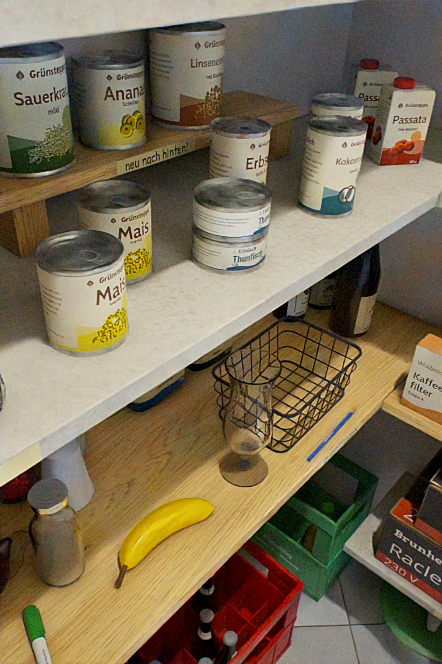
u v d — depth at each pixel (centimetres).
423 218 119.2
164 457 94.1
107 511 85.3
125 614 73.1
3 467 41.0
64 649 69.4
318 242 69.7
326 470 172.8
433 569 119.0
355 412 104.2
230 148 68.0
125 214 55.9
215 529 83.5
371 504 165.8
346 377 101.5
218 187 63.6
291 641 147.7
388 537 124.2
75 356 50.5
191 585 76.5
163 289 59.9
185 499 83.4
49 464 80.4
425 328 126.3
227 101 89.8
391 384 110.8
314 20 104.1
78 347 50.0
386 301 133.7
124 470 91.6
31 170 61.8
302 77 108.4
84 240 50.5
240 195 62.0
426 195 82.7
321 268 65.7
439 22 102.0
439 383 99.0
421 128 89.3
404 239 124.1
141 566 78.4
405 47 107.6
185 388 107.7
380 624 155.0
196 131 77.3
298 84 108.4
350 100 82.0
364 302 116.9
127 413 101.9
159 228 71.2
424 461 146.0
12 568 77.5
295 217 75.2
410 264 125.6
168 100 75.8
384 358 117.2
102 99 66.8
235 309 57.4
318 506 172.4
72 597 74.6
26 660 68.2
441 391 99.4
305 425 96.3
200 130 77.7
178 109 76.0
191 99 75.3
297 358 116.2
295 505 146.5
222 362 98.5
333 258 66.9
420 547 118.9
